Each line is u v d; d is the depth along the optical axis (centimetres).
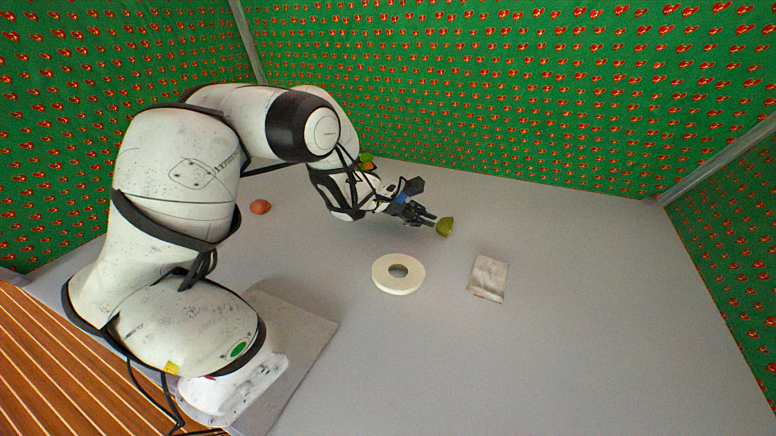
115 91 78.3
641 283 67.2
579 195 98.3
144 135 22.6
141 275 29.5
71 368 122.4
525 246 78.7
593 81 74.3
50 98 67.8
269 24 99.3
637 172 88.1
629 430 44.4
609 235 81.2
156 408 108.7
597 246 77.7
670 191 86.8
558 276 69.7
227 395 44.3
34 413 108.7
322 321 60.5
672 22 60.4
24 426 105.3
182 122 23.2
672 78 67.5
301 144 27.8
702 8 57.3
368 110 111.3
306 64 106.1
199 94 30.5
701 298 63.3
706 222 73.1
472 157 108.8
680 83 67.6
